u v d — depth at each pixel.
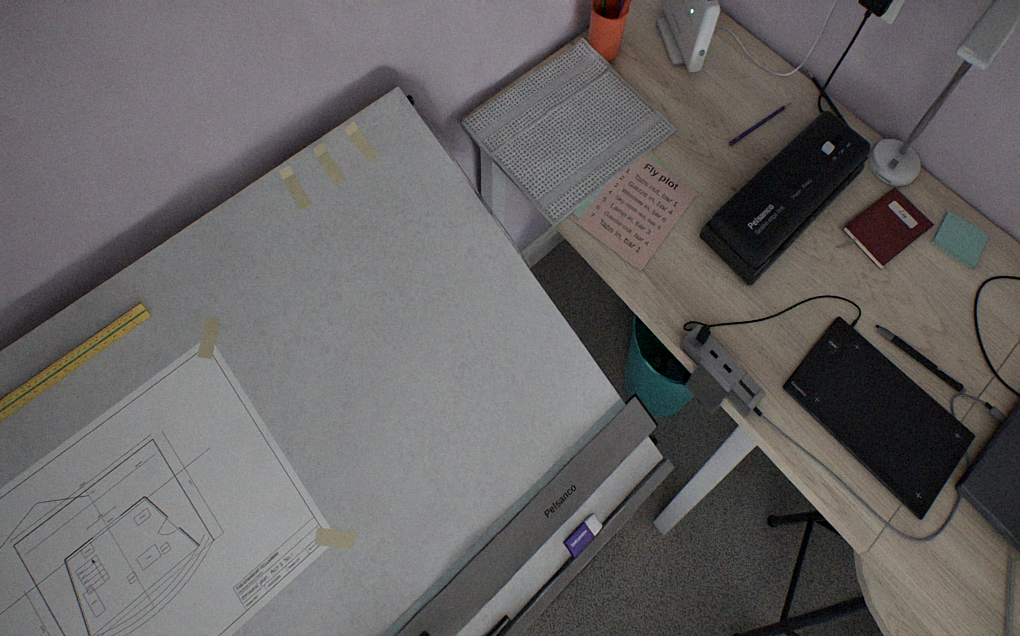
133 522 0.775
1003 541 0.900
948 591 0.870
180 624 0.755
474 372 0.904
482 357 0.912
